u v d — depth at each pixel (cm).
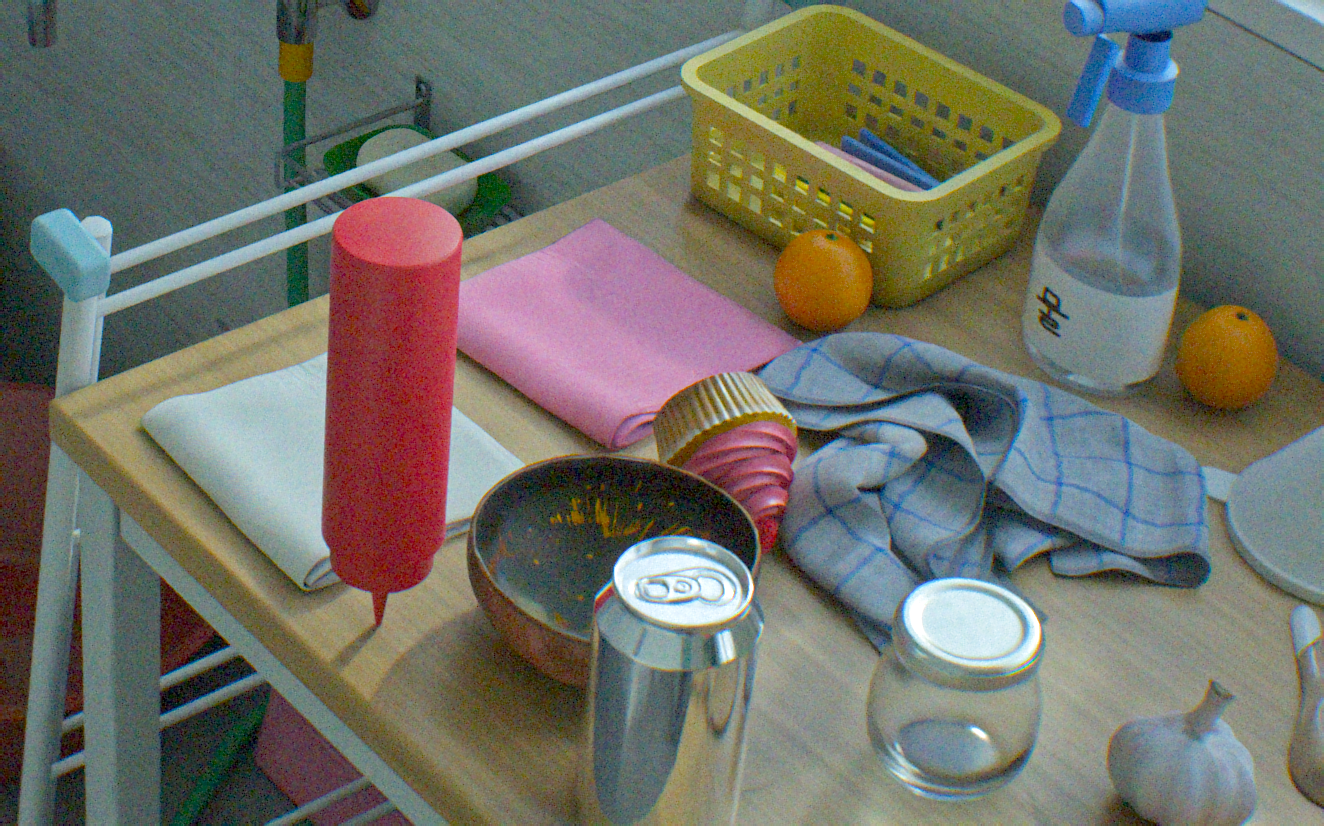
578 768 118.9
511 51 201.4
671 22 186.4
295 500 136.6
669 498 133.6
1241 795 118.3
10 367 280.5
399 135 204.3
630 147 193.4
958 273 154.6
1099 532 135.2
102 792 154.6
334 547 126.5
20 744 225.7
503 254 156.2
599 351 148.0
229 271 242.0
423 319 119.8
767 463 134.2
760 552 127.9
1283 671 129.1
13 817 229.4
